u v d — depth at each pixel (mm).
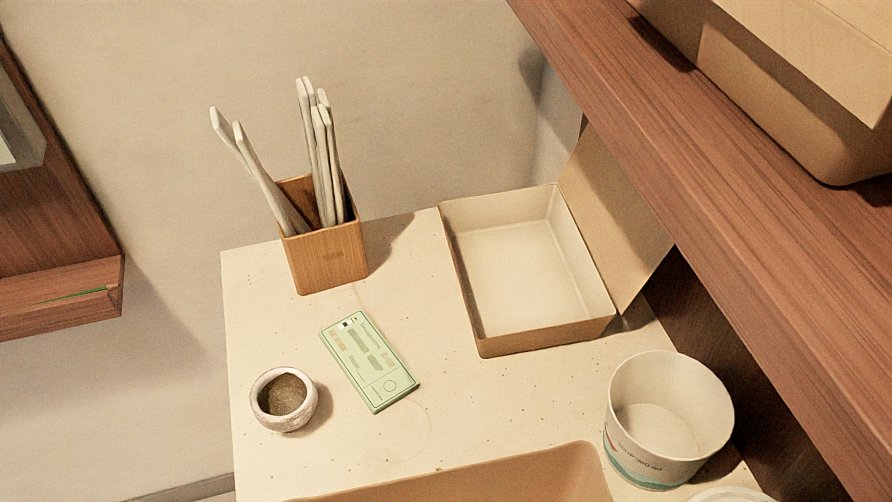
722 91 229
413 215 790
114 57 718
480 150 959
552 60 278
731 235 185
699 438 580
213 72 761
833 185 196
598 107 245
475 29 813
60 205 816
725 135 215
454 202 738
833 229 186
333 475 578
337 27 763
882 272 175
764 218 189
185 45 730
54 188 796
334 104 836
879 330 163
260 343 671
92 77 727
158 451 1302
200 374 1161
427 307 698
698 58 234
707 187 198
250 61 764
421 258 744
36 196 798
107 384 1112
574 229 710
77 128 766
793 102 194
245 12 721
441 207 738
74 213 830
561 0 275
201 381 1177
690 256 204
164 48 726
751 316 180
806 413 166
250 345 670
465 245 755
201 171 855
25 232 830
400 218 787
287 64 779
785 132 203
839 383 154
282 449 595
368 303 703
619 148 236
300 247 656
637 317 685
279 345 669
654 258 582
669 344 663
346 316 679
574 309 692
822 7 167
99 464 1279
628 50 249
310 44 769
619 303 627
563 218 736
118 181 832
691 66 241
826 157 189
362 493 362
